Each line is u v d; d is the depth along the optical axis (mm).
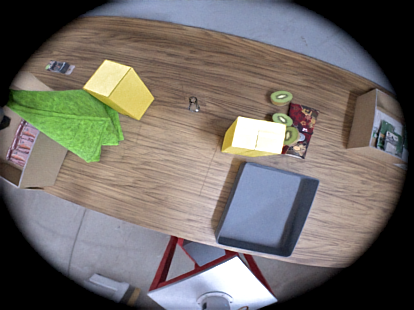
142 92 430
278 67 521
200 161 489
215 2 345
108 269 1239
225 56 525
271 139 325
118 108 417
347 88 512
